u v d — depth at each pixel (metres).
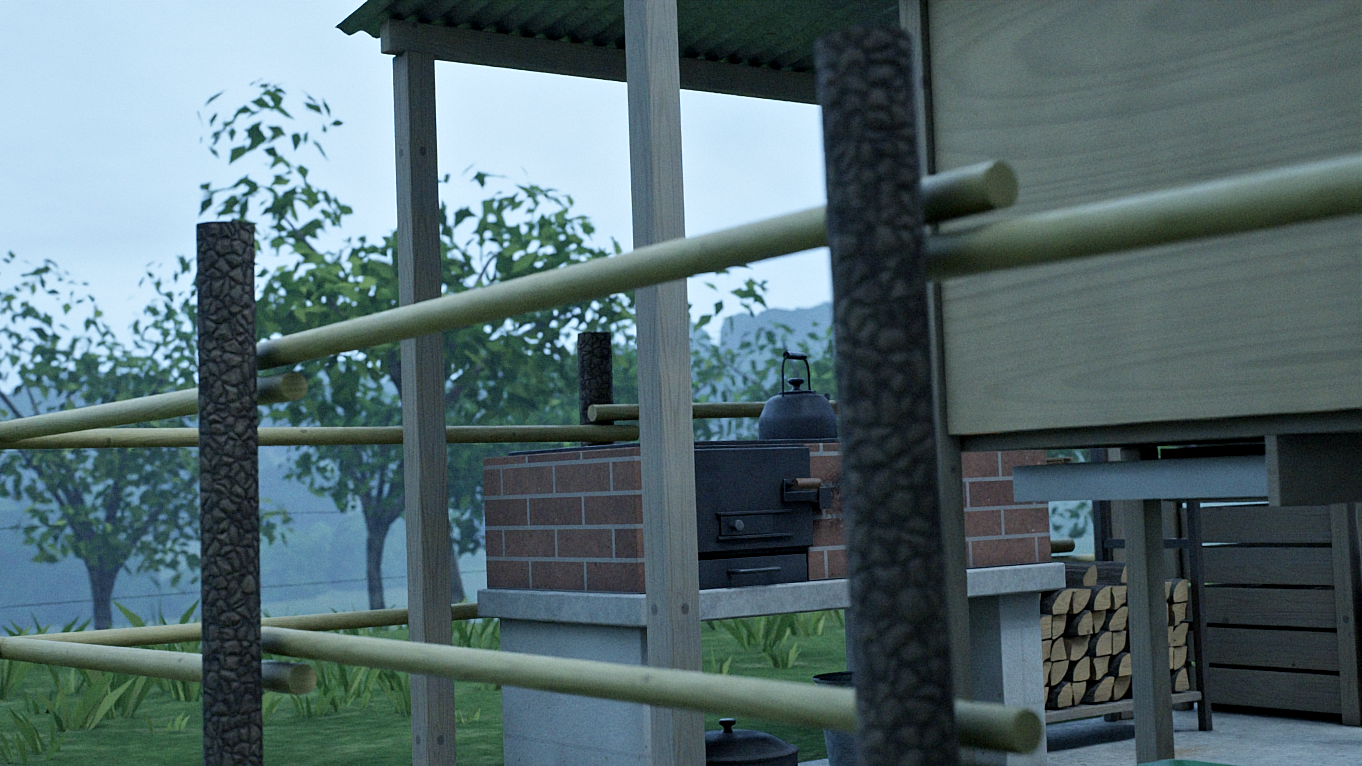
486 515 4.673
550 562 4.432
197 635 4.408
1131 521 3.413
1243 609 6.012
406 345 4.641
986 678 4.870
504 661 2.408
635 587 4.148
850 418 1.703
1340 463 2.723
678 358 3.802
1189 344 2.714
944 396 3.118
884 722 1.672
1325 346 2.532
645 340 3.813
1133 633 3.407
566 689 2.290
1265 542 5.947
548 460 4.442
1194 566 5.707
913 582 1.675
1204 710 5.674
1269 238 2.605
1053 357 2.925
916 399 1.694
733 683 2.031
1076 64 2.891
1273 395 2.598
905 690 1.668
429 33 4.708
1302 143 2.563
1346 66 2.508
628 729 4.204
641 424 3.823
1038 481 3.125
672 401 3.786
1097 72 2.857
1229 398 2.657
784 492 4.369
